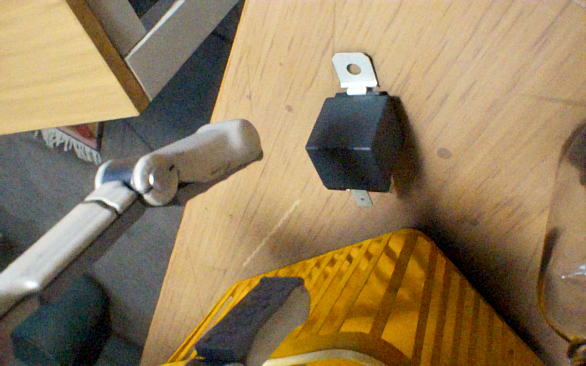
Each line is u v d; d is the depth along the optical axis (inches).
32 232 85.27
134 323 93.21
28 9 15.30
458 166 9.46
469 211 10.01
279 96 9.92
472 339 9.88
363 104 8.83
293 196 11.52
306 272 11.43
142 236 73.92
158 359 19.94
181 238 14.16
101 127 61.66
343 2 8.28
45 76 16.90
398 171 10.02
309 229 12.03
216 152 6.21
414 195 10.26
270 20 8.96
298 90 9.67
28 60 16.71
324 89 9.45
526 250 10.11
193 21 18.46
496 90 8.29
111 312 93.78
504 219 9.83
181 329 17.63
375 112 8.63
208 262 14.43
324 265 11.14
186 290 15.84
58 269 4.71
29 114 18.50
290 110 10.03
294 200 11.59
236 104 10.43
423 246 10.83
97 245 5.01
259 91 10.02
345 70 8.95
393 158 8.97
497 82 8.20
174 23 17.77
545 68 7.79
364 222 11.23
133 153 62.86
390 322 12.90
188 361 6.45
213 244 13.79
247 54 9.57
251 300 7.09
